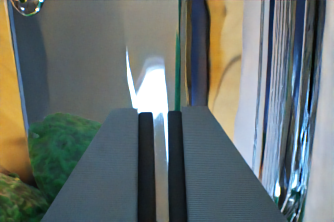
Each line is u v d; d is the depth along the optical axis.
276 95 0.214
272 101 0.214
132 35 0.192
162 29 0.188
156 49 0.190
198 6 0.185
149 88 0.195
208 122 0.130
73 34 0.201
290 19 0.209
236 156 0.122
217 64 0.194
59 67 0.207
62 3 0.199
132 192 0.116
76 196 0.115
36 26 0.207
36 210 0.231
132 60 0.194
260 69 0.207
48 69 0.209
